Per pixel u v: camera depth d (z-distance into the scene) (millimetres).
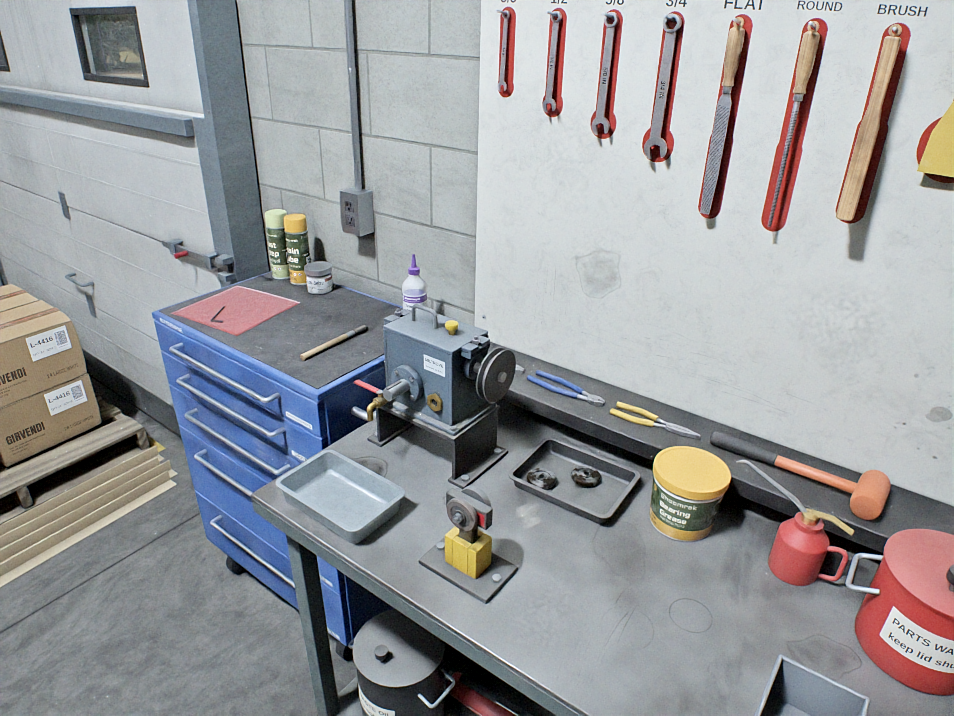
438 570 1046
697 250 1242
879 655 896
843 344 1142
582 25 1211
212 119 1834
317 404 1396
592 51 1219
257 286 1895
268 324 1671
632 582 1044
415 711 1415
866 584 1043
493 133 1421
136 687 1798
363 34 1558
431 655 1415
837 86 1001
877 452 1174
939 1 883
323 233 1928
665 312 1332
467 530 993
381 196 1726
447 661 1707
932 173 951
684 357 1344
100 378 3228
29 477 2411
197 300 1797
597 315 1435
